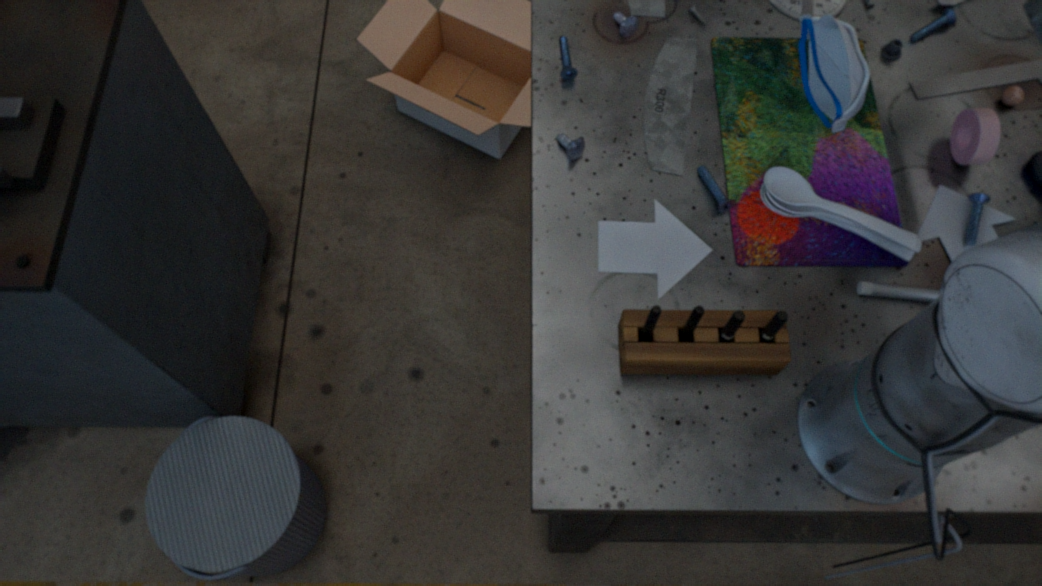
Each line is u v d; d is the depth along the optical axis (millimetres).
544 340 927
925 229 984
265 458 1445
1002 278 517
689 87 1069
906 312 942
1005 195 1007
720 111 1053
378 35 1932
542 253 971
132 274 1219
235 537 1390
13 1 1113
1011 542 1447
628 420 889
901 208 998
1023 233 536
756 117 1050
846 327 935
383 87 1845
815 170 1018
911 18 1120
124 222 1193
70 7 1109
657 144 1032
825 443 848
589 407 895
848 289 954
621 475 865
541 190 1007
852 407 784
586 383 906
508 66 2067
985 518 1462
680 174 1015
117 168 1172
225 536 1391
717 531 1451
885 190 1006
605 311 941
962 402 623
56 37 1088
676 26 1113
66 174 1001
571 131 1042
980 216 975
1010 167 1023
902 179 1015
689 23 1115
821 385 883
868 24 1116
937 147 1035
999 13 1125
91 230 1102
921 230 984
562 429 885
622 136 1039
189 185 1427
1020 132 1045
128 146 1204
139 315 1242
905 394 685
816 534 1449
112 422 1645
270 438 1460
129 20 1205
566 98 1063
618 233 981
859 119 1049
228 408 1626
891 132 1044
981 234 980
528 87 1920
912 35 1096
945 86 1070
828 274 962
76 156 1012
